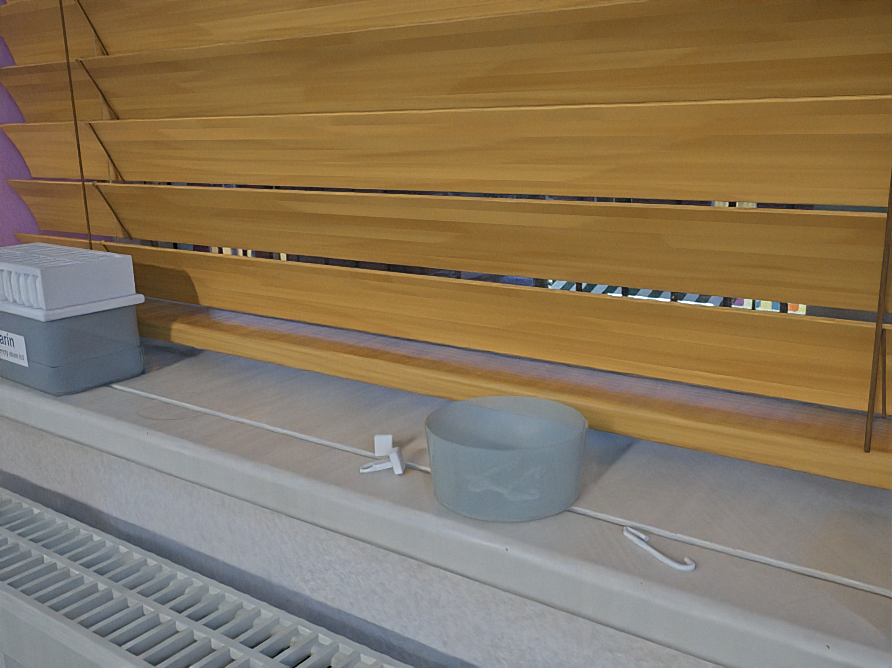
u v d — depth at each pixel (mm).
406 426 478
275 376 578
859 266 361
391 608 457
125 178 658
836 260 365
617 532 350
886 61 343
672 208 386
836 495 379
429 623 442
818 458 361
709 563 325
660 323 411
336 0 495
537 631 401
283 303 578
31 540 542
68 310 534
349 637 482
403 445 450
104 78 627
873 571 316
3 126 703
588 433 460
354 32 470
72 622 447
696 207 380
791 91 369
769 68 369
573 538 346
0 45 716
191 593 473
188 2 560
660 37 385
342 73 501
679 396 423
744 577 314
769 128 363
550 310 446
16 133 703
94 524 623
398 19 479
